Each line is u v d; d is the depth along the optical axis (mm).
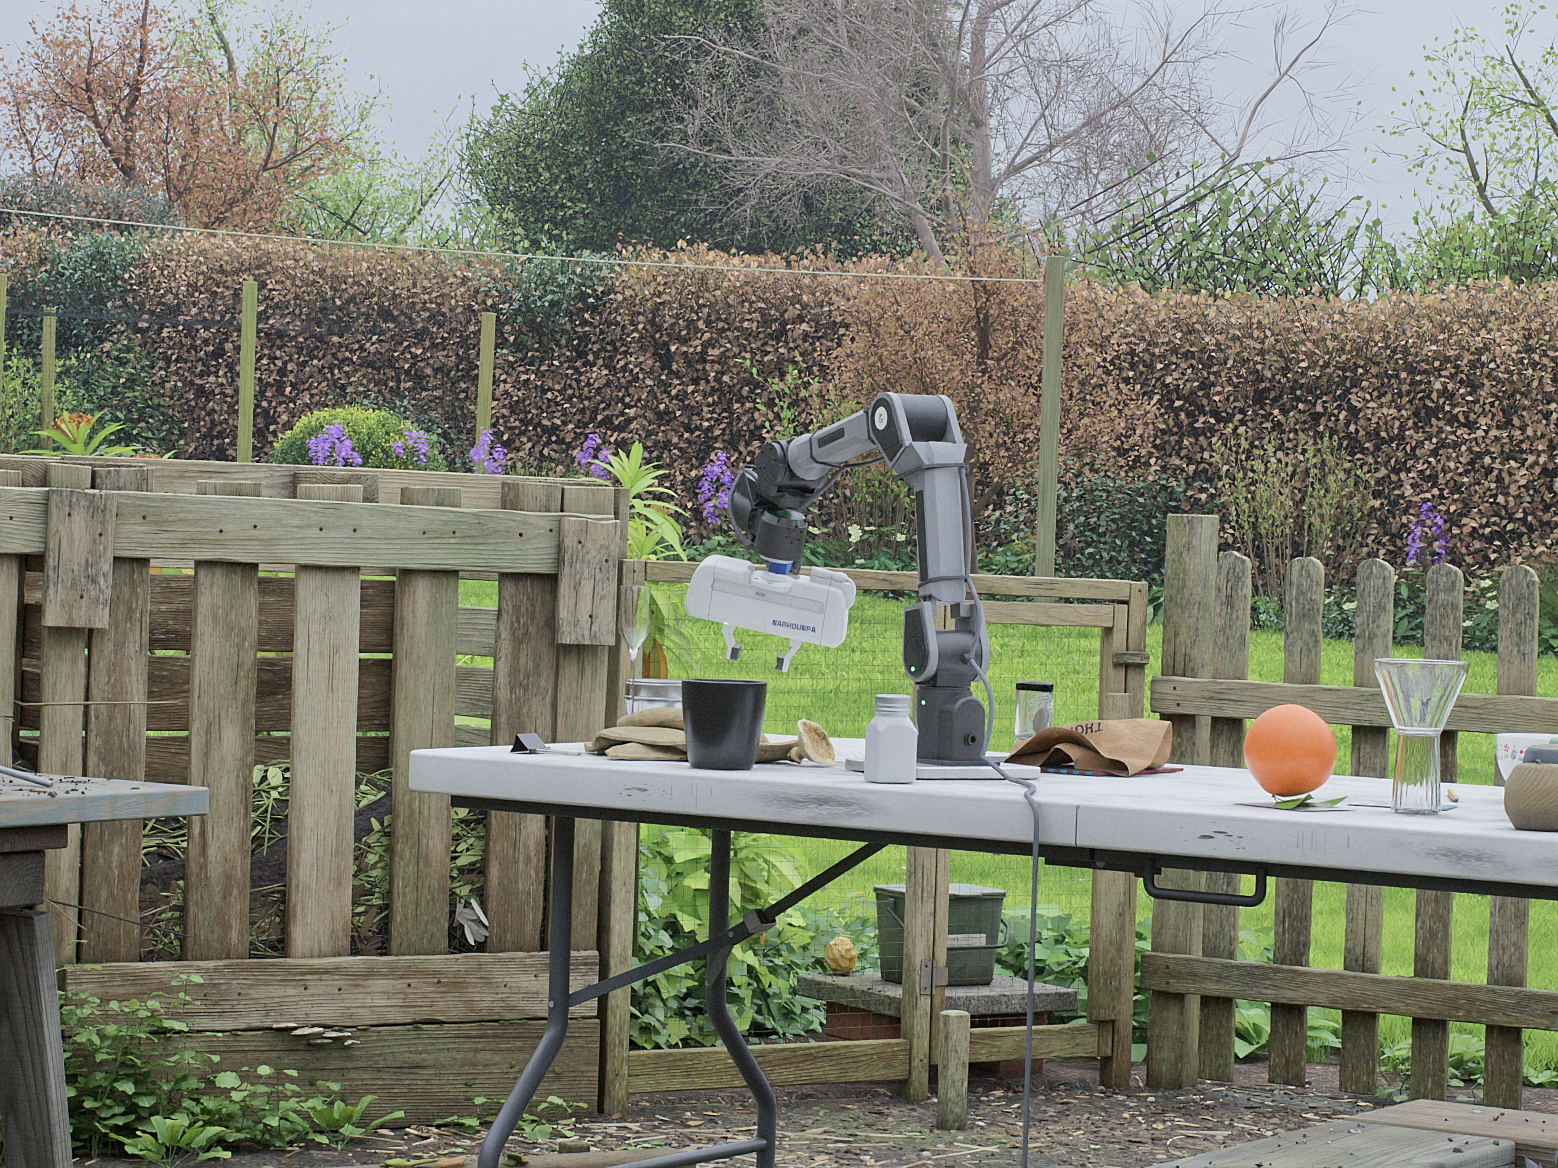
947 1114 6829
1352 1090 7258
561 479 6898
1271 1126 7007
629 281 28009
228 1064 6453
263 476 6605
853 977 7576
